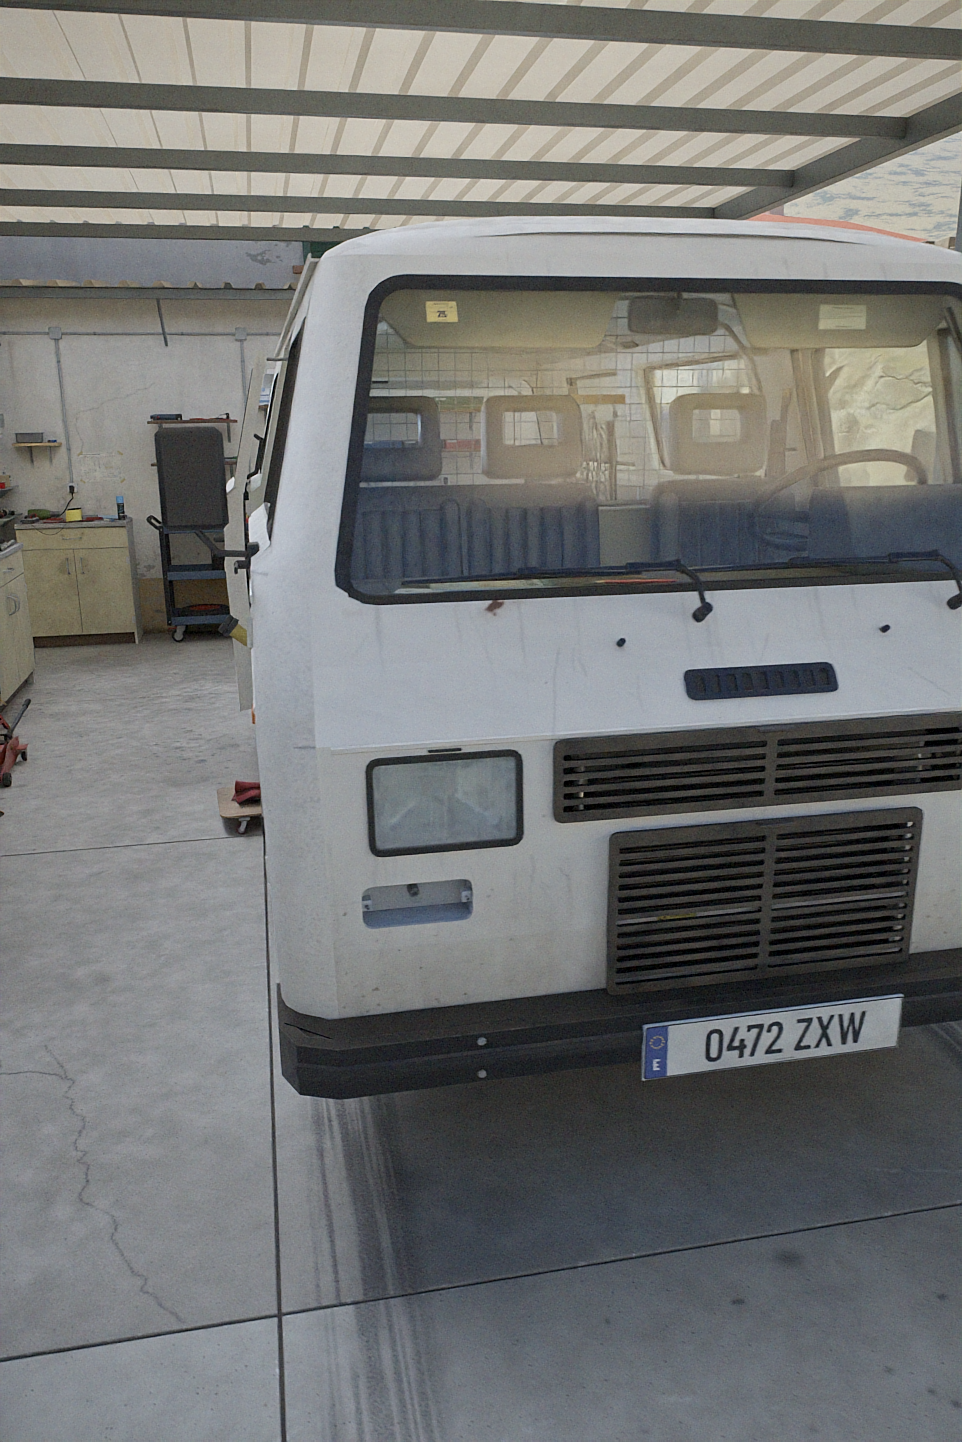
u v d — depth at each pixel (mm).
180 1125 2463
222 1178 2288
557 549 3142
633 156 5346
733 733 1967
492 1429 1711
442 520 3068
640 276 2208
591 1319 1918
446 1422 1724
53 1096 2576
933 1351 1844
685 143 5122
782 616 2062
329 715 1862
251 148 5100
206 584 8287
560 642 1973
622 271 2204
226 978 3114
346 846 1891
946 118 4422
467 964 1996
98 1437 1706
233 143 5005
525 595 1981
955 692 2074
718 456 3214
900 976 2104
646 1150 2359
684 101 4431
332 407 2024
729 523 3231
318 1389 1786
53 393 7731
